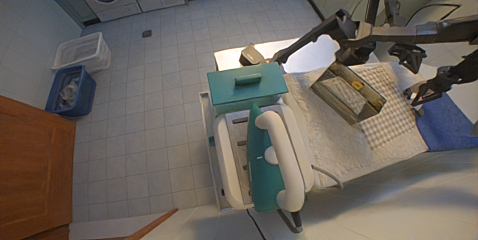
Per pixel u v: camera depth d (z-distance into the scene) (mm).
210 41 1773
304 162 375
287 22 1894
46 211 964
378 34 347
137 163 1326
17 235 787
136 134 1412
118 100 1527
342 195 670
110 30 1869
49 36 1395
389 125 504
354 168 457
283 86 412
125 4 1777
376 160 464
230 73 424
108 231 1136
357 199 563
